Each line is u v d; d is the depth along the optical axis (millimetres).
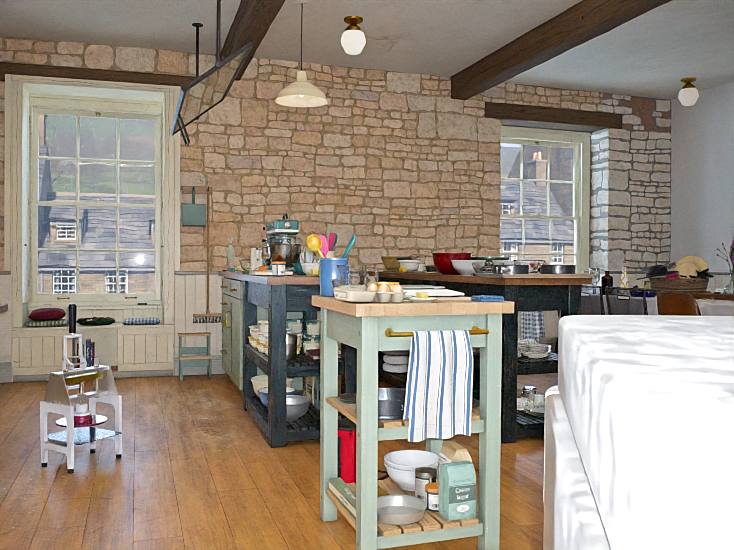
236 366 5141
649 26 5486
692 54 6207
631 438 328
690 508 299
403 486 2705
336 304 2433
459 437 4061
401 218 6925
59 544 2474
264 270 4267
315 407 4409
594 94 7621
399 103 6900
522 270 3939
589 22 4881
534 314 4576
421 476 2560
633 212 7812
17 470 3346
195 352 6194
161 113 6487
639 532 297
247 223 6447
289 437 3870
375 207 6840
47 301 6225
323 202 6668
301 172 6597
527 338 4564
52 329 5829
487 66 6326
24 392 5337
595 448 438
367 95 6786
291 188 6572
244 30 4992
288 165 6555
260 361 4156
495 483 2421
